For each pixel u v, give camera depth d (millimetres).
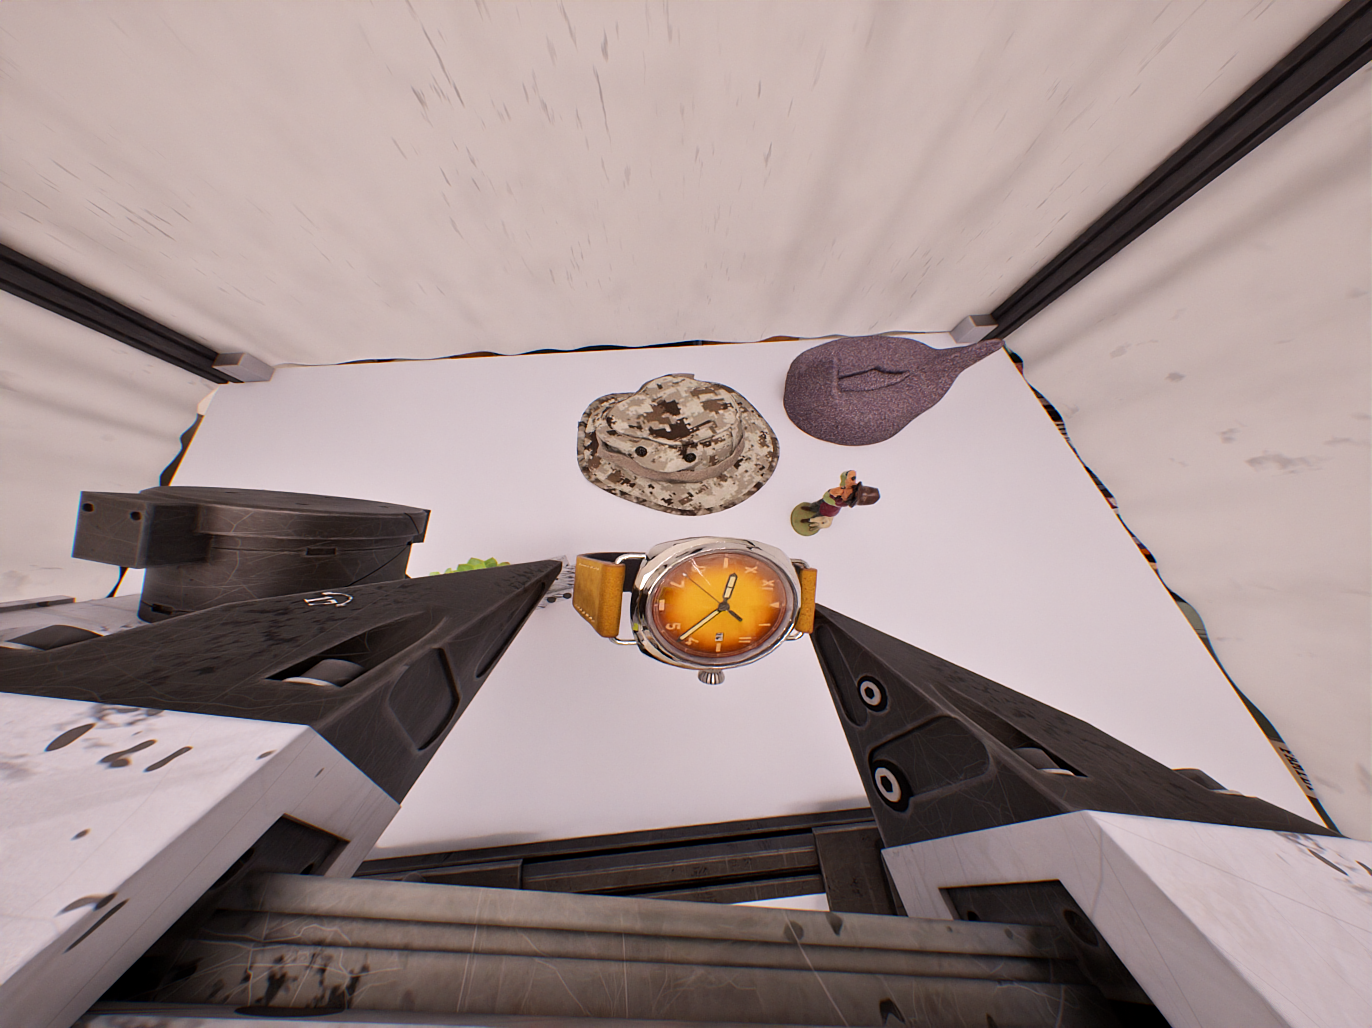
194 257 338
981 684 61
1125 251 380
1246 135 280
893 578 379
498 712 326
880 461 437
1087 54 248
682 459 338
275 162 274
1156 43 248
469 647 50
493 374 489
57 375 353
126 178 277
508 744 316
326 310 412
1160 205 337
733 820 296
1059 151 310
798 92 256
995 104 273
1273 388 298
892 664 63
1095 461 427
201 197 293
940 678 60
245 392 473
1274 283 295
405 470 427
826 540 396
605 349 575
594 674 340
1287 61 254
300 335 441
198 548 80
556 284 403
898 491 421
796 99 260
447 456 436
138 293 370
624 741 318
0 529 315
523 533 396
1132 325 378
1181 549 368
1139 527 394
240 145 261
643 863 257
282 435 446
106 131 250
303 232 323
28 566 324
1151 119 289
